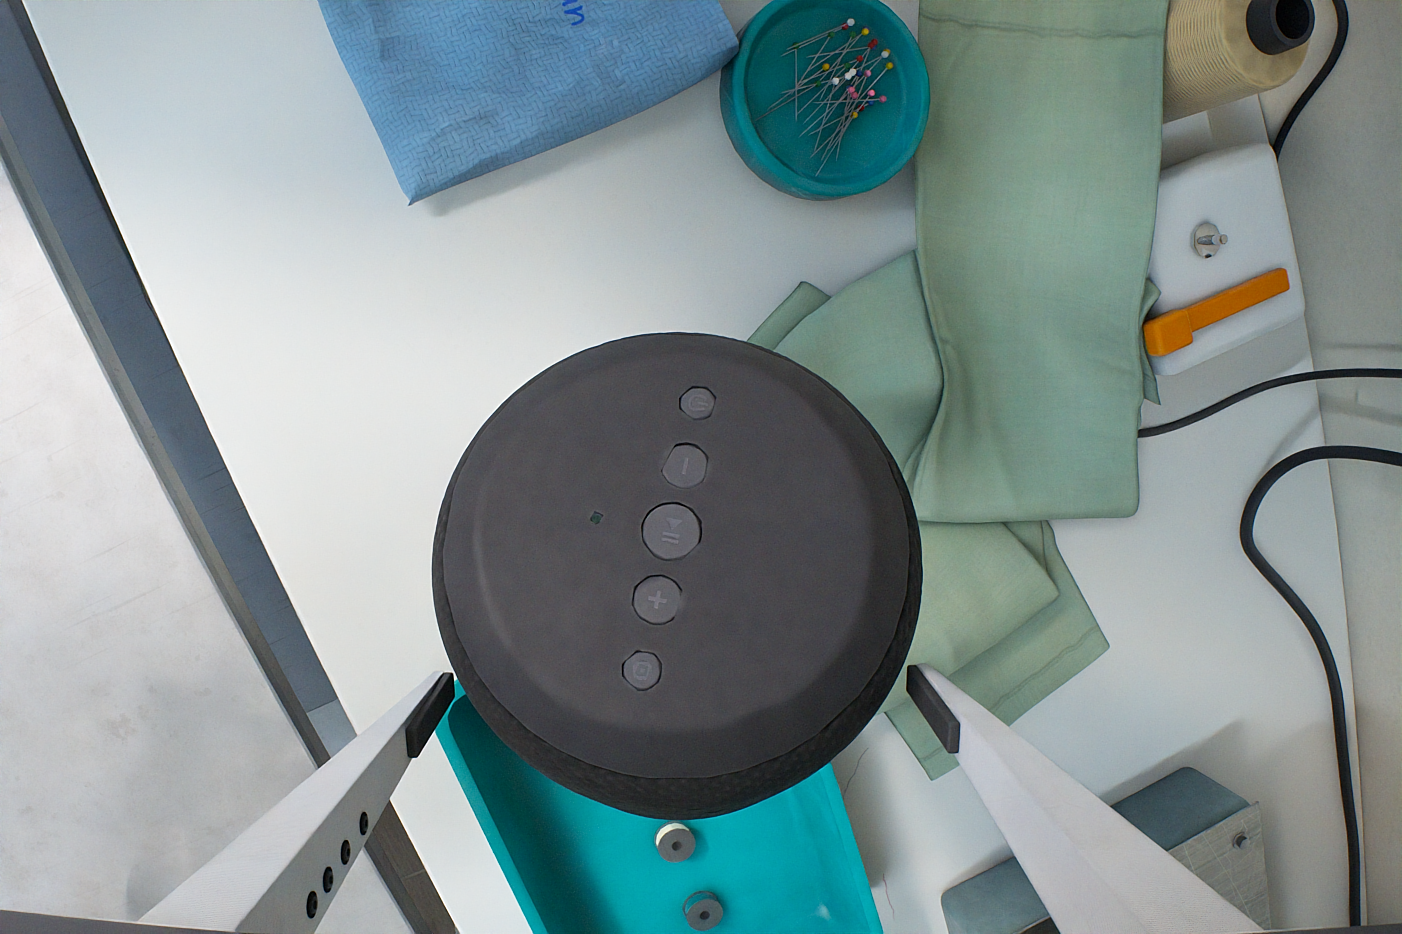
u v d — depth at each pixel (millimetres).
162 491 495
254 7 410
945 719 161
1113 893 98
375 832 1354
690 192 453
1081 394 480
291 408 453
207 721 525
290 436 456
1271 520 535
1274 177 422
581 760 174
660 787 172
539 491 183
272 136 424
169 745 526
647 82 415
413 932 571
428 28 414
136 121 415
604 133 442
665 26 412
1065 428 489
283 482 460
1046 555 516
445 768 503
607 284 458
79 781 524
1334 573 551
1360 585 547
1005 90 446
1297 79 453
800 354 450
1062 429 489
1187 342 423
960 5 436
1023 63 438
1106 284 432
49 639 504
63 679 510
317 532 467
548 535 180
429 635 486
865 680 169
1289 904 609
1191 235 422
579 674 171
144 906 545
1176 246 424
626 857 523
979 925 519
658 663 170
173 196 425
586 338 463
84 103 410
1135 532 524
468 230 445
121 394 489
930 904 562
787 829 532
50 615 502
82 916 542
